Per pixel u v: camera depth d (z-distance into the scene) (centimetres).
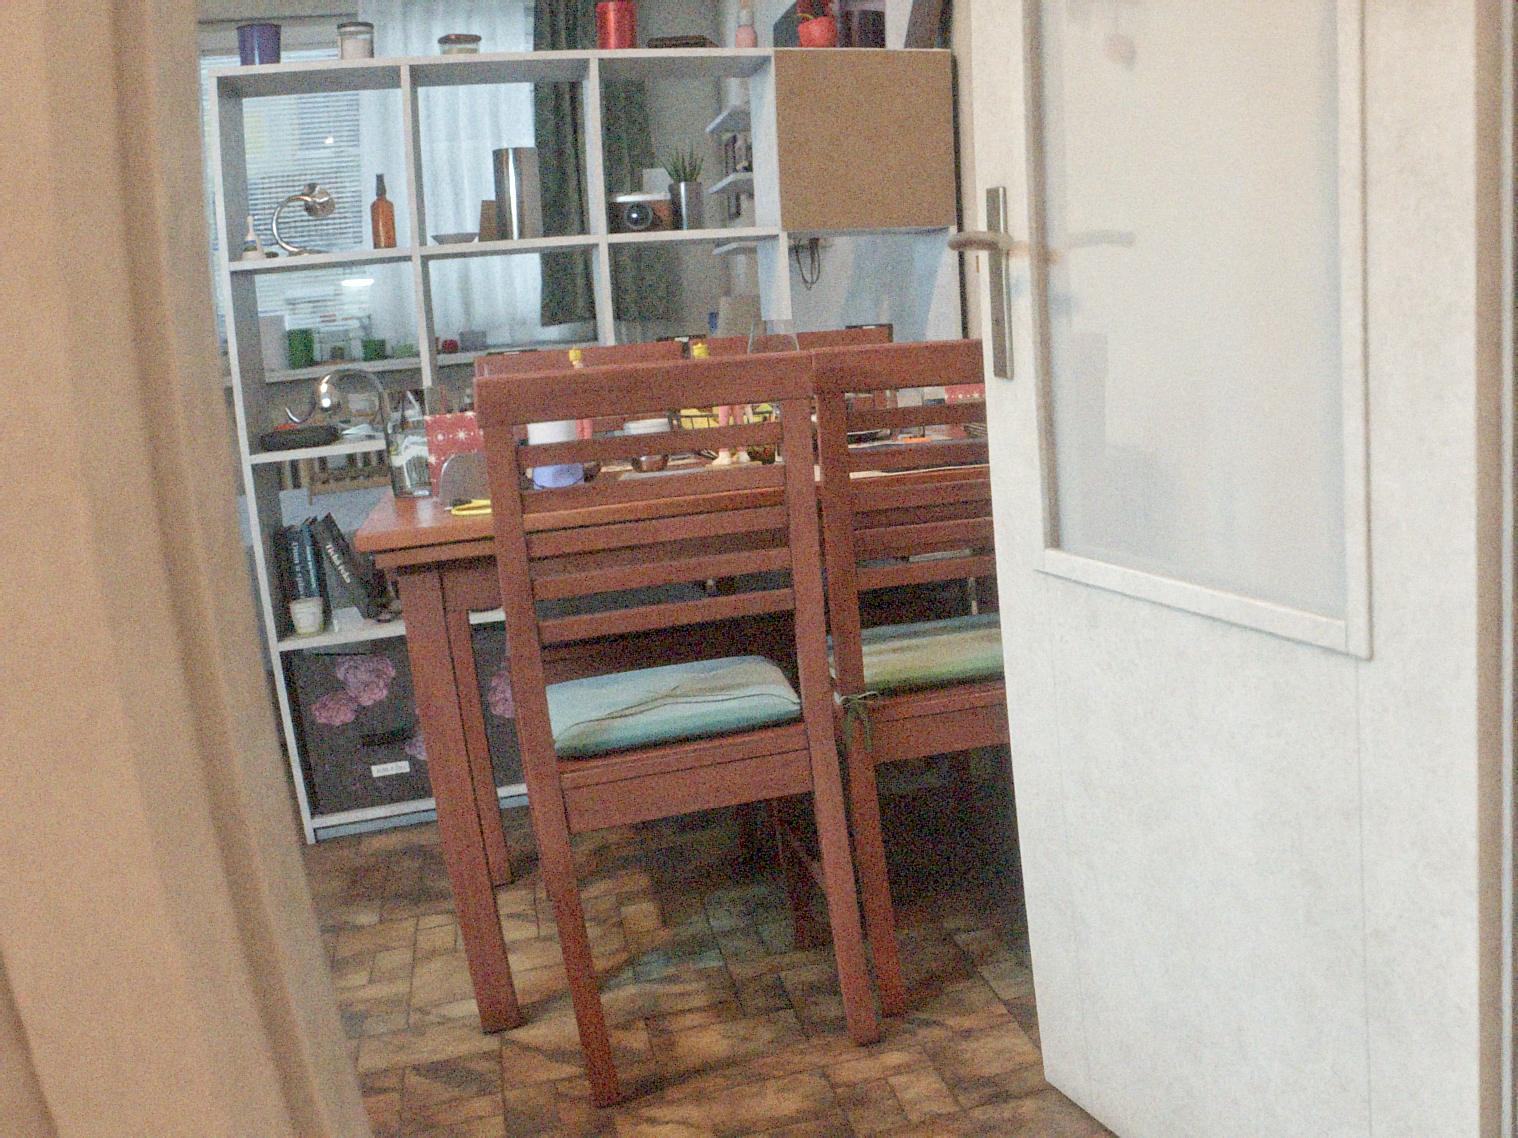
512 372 263.6
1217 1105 162.7
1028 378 163.5
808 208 304.5
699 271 644.7
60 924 47.8
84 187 47.2
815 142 302.1
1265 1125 156.0
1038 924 187.5
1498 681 121.6
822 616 190.1
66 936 48.0
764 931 240.9
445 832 193.6
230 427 545.9
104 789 48.1
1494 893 125.9
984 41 160.7
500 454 161.2
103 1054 49.4
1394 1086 137.9
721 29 614.4
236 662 62.9
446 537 183.0
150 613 53.6
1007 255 163.7
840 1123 184.4
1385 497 124.0
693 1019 209.9
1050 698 173.7
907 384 193.8
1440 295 115.1
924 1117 186.7
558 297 588.9
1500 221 112.6
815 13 385.6
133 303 54.3
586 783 178.1
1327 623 131.6
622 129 582.1
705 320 651.0
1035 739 178.5
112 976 49.2
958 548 228.7
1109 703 163.6
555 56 269.6
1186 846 157.0
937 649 221.7
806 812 297.6
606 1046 183.5
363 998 210.0
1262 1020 152.4
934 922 246.2
